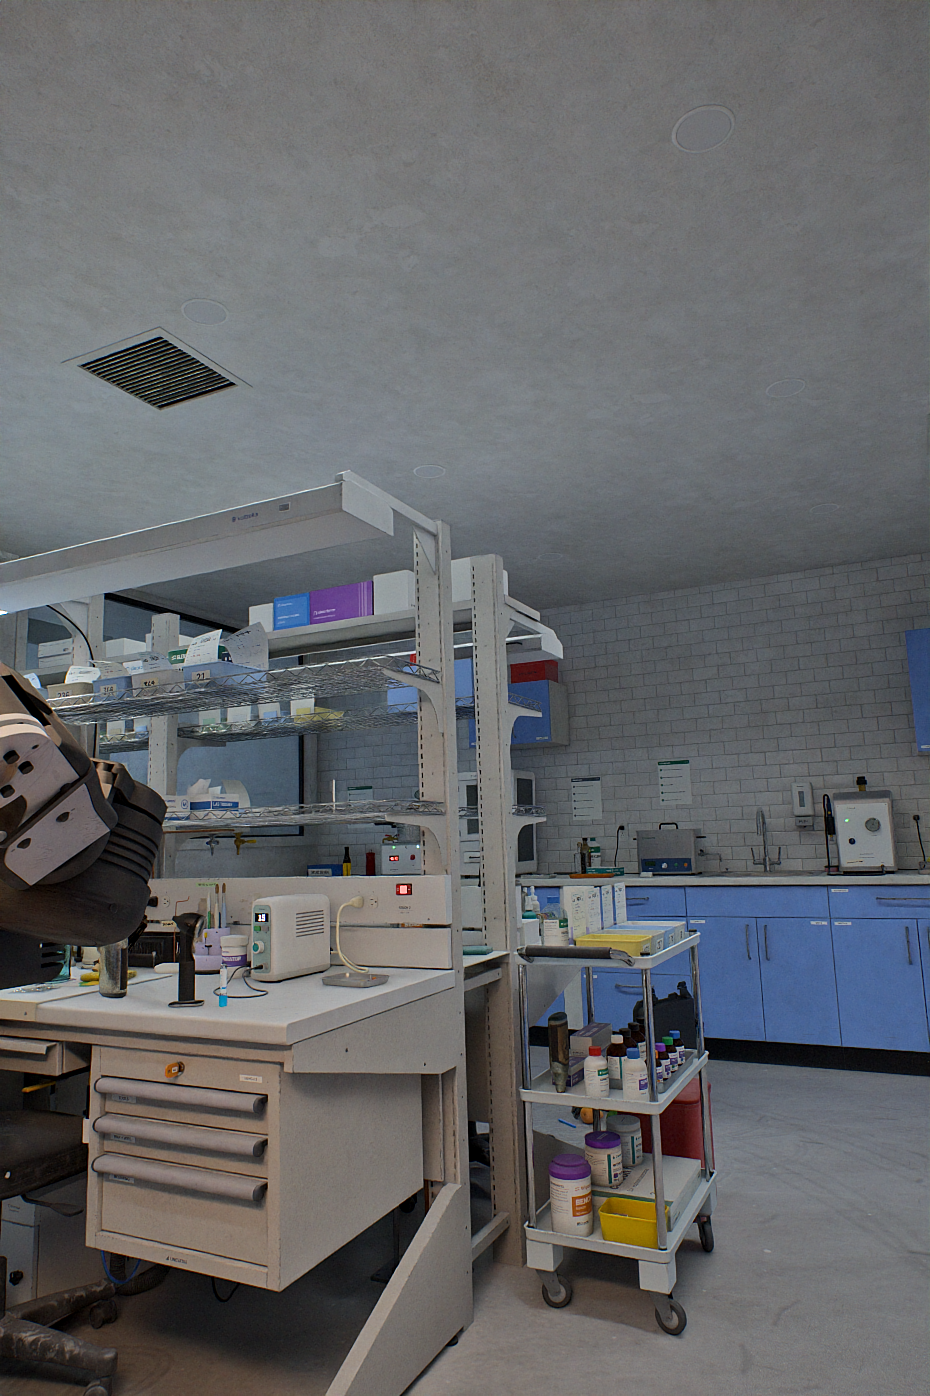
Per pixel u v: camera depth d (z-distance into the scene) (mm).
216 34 1646
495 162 1982
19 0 1568
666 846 5007
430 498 3934
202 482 3680
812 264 2379
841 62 1751
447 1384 1960
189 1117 1818
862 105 1857
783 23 1661
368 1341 1827
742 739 5272
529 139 1919
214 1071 1790
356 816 2380
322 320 2562
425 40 1673
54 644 3892
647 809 5469
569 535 4484
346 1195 1870
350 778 6449
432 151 1944
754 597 5343
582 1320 2199
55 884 533
